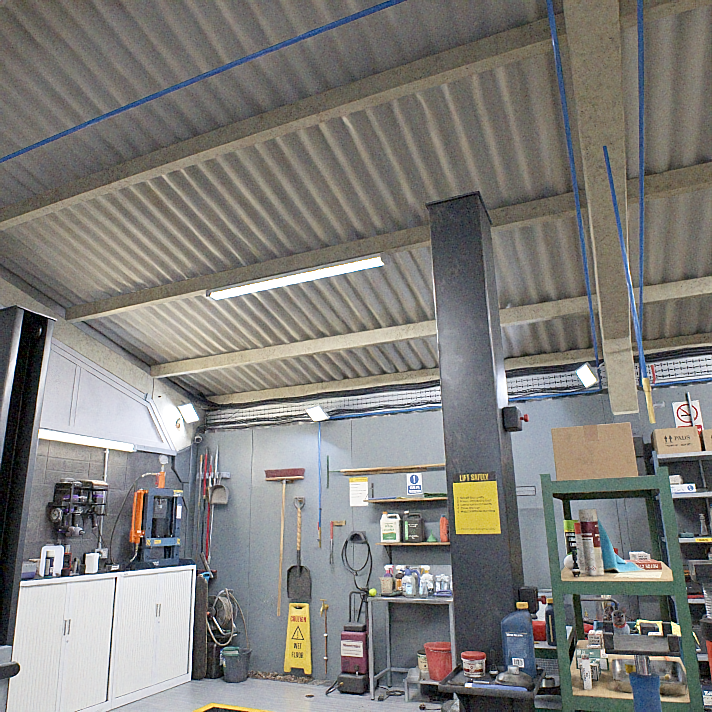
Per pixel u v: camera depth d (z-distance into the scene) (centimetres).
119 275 475.3
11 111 332.1
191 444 653.6
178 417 642.7
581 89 254.8
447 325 241.3
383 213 389.6
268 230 415.4
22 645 390.9
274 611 575.0
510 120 315.1
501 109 311.9
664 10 240.0
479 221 247.9
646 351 495.2
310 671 535.2
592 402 502.6
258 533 605.3
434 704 455.4
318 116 303.9
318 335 540.4
